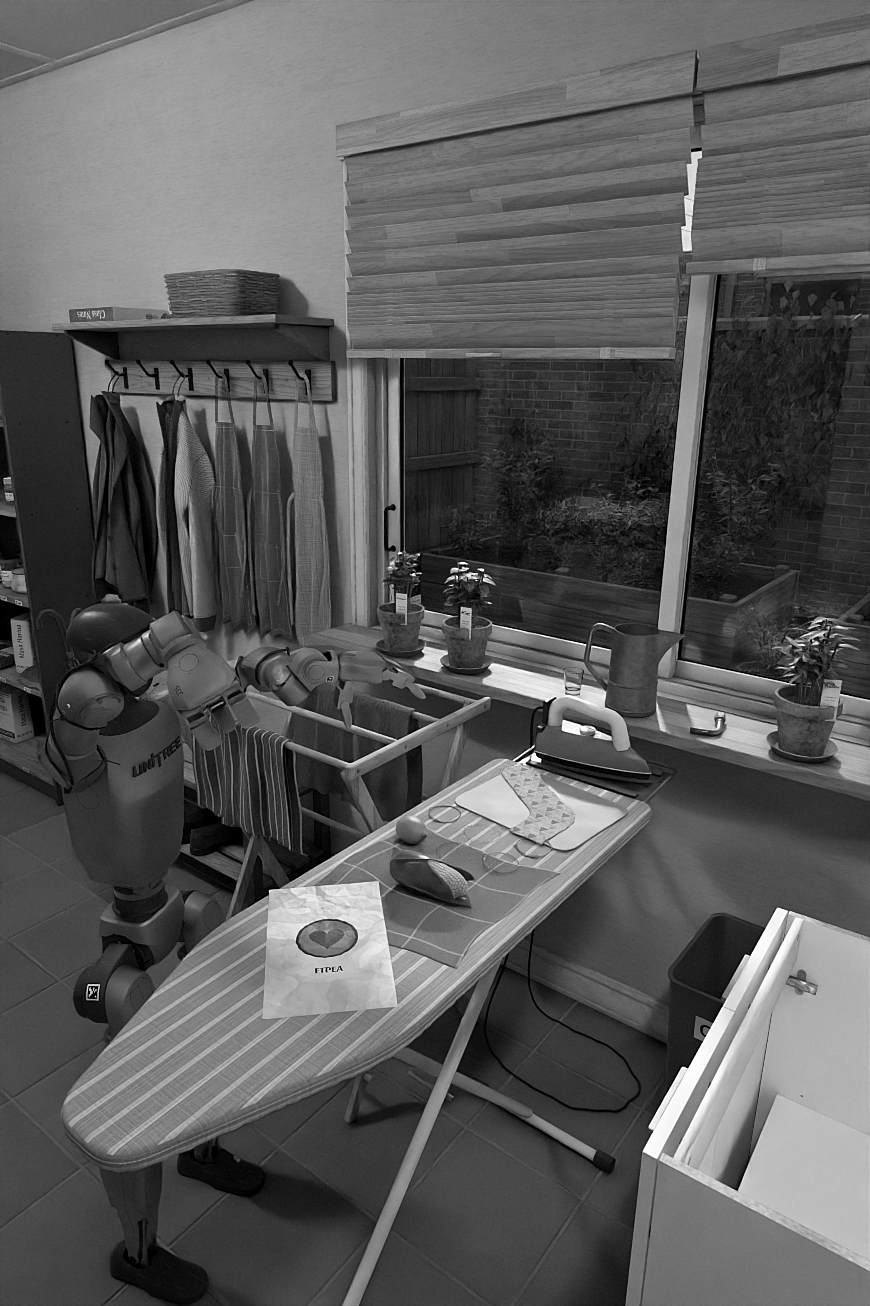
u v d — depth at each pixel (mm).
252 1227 1787
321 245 2364
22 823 3352
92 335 2925
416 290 2152
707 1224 985
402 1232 1780
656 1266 1045
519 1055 2244
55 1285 1669
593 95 1756
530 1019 2369
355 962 1229
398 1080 2161
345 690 1480
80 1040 2276
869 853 1862
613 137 1792
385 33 2090
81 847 1437
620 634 1911
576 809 1661
